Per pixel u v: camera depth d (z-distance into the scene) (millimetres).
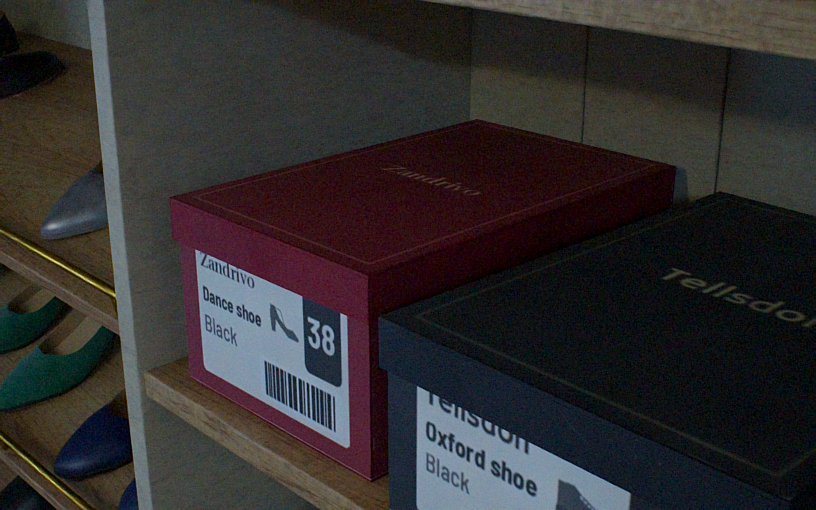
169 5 727
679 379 515
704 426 474
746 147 768
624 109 836
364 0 842
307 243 648
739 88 760
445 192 739
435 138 869
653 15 406
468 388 543
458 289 616
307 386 677
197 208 709
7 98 1309
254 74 790
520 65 900
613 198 752
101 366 1197
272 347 694
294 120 826
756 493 430
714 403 493
